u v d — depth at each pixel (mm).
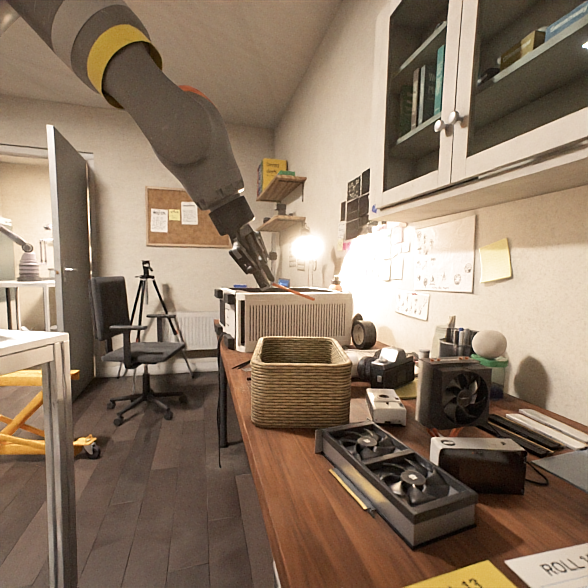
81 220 2893
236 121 3266
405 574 331
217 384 3111
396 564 342
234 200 602
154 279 3290
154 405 2609
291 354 873
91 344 3154
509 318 845
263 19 1931
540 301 768
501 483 449
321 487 460
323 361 875
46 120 2944
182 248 3326
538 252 771
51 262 4969
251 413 648
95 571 1188
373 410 648
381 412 642
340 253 1861
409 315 1245
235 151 3361
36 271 3492
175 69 2427
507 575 334
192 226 3315
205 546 1293
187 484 1660
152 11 1892
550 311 746
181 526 1391
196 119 510
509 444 460
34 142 2937
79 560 1231
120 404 2618
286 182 2516
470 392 534
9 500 1543
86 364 2991
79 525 1393
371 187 1155
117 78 496
